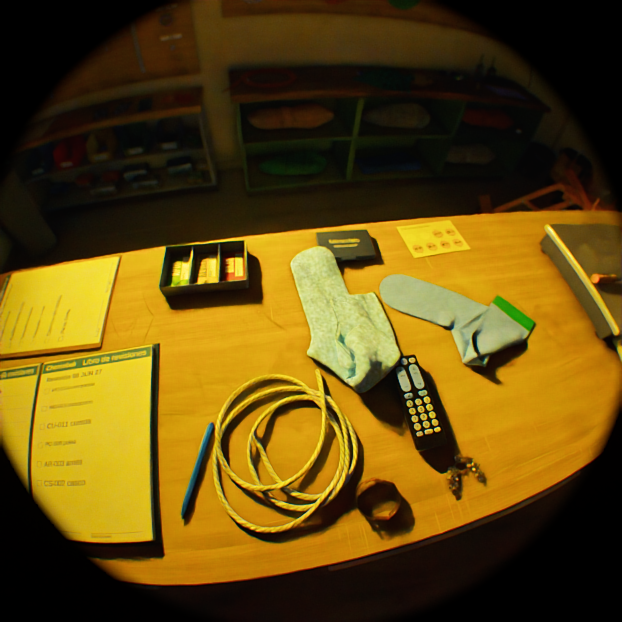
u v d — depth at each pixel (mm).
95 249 1826
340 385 473
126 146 1793
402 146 2391
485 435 431
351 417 446
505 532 1029
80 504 347
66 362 463
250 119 1778
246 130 1845
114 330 516
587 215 763
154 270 595
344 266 613
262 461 409
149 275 587
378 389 471
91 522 336
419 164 2183
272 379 476
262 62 1724
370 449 421
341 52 1744
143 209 2046
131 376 456
